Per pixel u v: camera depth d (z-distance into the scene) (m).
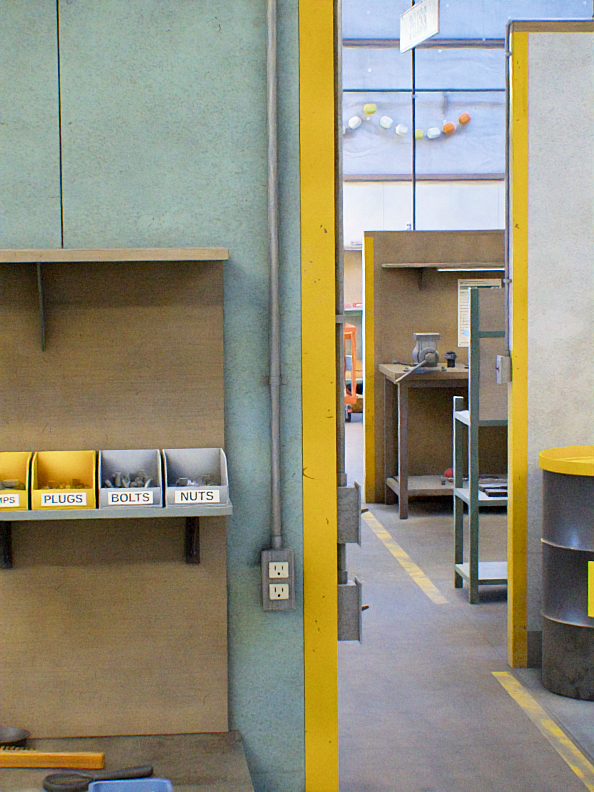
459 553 9.599
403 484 11.782
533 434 7.815
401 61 20.202
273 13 3.368
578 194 7.742
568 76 7.694
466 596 9.400
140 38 3.374
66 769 3.255
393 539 11.073
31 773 3.233
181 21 3.377
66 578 3.428
